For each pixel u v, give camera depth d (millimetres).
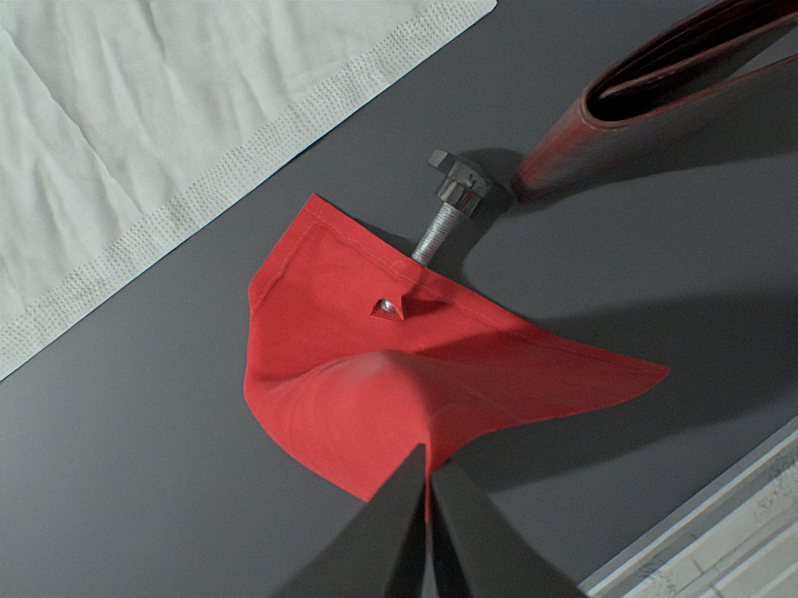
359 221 273
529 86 273
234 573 272
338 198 273
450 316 271
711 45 202
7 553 271
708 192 274
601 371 234
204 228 272
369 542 87
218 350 272
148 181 271
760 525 243
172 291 272
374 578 79
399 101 273
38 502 271
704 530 246
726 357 274
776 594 243
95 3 271
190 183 271
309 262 271
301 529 272
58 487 271
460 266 273
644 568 250
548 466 273
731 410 274
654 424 273
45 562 271
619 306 273
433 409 128
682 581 243
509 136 273
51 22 271
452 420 126
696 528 251
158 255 271
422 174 273
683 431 273
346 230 270
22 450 271
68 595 271
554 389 197
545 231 273
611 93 167
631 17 274
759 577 243
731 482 262
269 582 272
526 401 168
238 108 271
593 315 273
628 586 247
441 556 100
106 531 271
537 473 273
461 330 271
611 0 274
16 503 271
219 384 272
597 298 273
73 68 271
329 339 271
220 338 272
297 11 271
